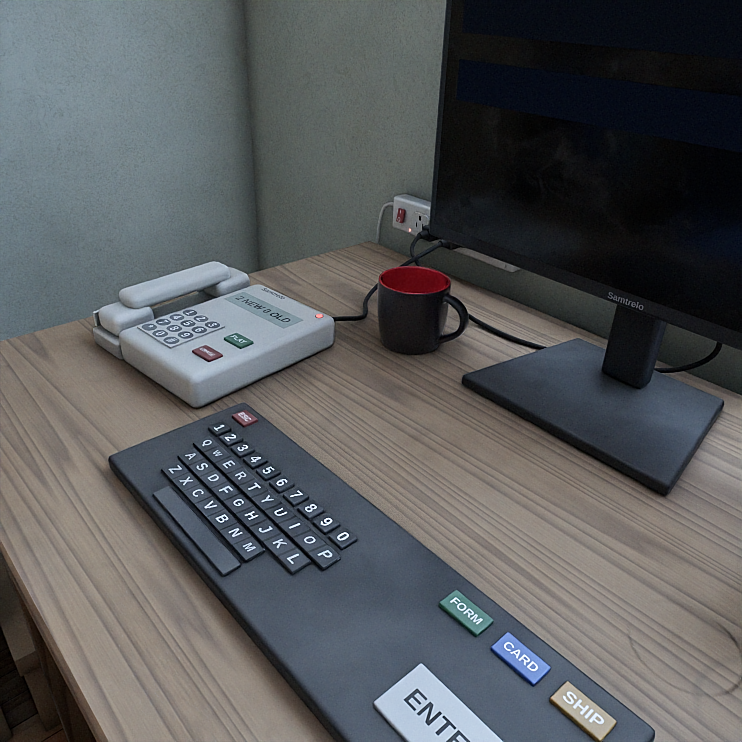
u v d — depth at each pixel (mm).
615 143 594
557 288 884
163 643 430
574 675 402
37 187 1096
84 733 1066
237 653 426
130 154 1177
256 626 425
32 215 1109
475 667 404
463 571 491
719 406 674
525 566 497
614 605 468
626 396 684
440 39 899
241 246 1412
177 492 533
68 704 1018
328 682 393
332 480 552
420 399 692
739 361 732
